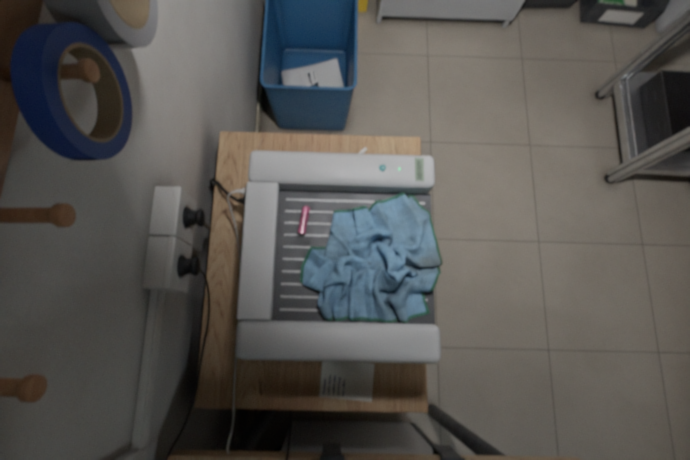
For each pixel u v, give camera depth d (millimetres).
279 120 1509
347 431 1213
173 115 714
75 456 455
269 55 1379
